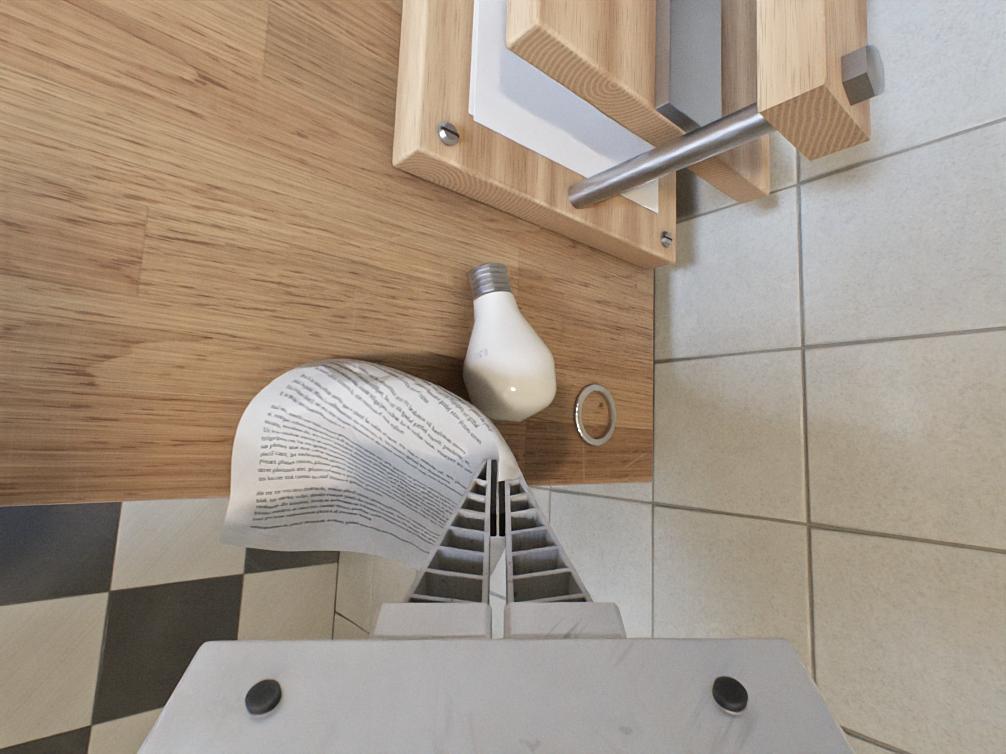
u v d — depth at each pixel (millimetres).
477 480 188
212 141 262
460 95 328
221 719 95
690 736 93
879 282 436
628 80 295
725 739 92
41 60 223
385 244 321
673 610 540
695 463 539
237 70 272
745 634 485
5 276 211
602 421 442
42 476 214
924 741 385
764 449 490
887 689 404
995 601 365
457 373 349
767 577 476
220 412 256
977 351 386
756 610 480
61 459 218
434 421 224
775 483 479
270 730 93
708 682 102
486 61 342
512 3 265
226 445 257
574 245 434
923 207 420
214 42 266
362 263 310
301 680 102
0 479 206
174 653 928
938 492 394
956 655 377
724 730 94
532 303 398
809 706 98
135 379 235
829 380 456
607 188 363
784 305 491
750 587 486
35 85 221
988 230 389
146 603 907
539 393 314
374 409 241
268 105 281
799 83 246
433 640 110
